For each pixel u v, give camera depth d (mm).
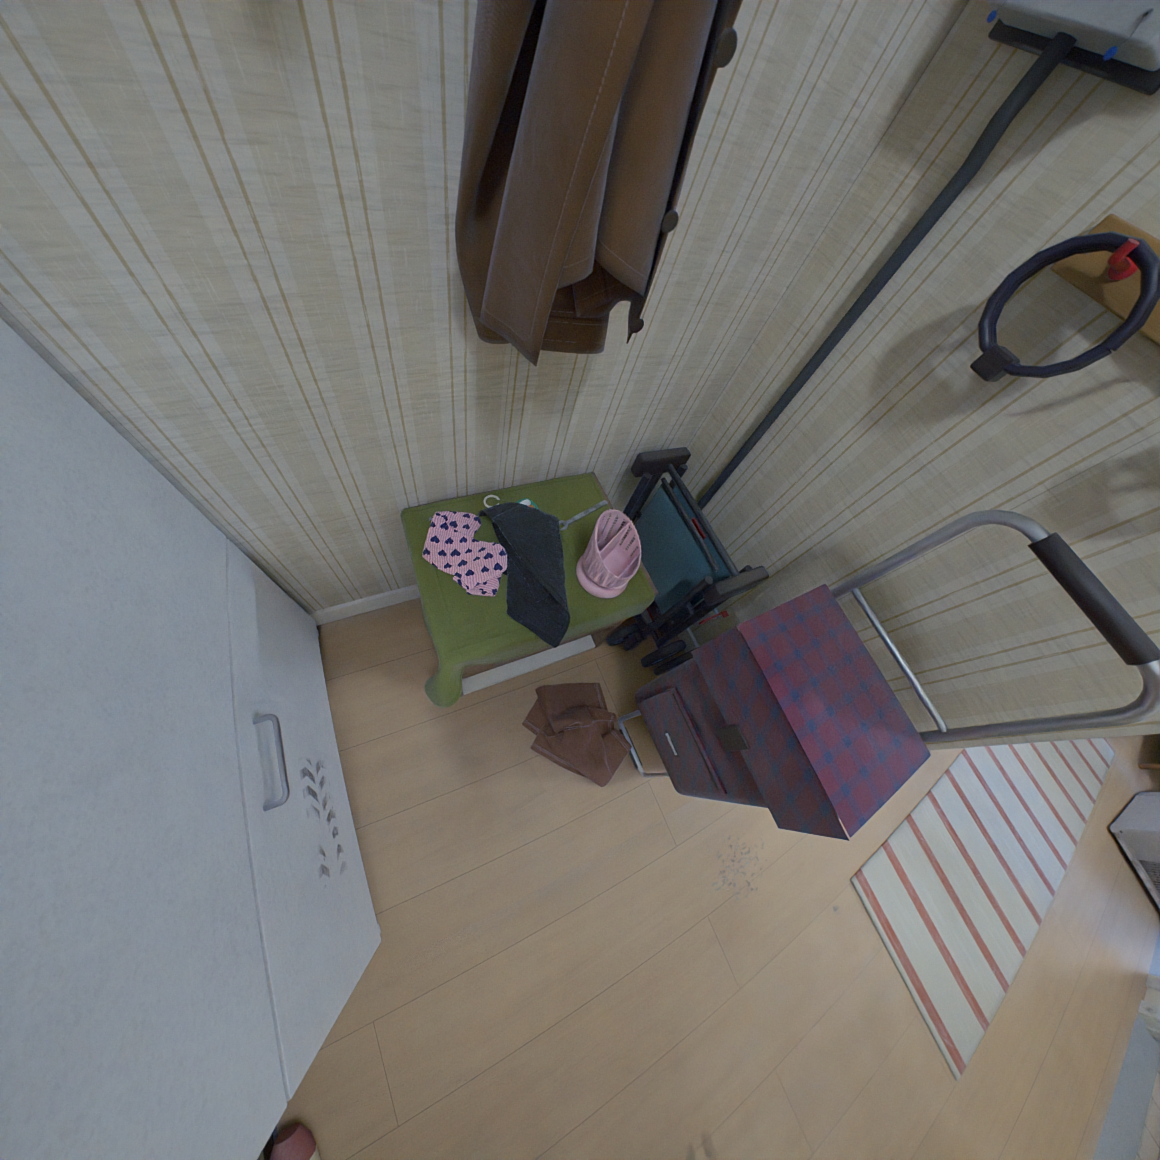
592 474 869
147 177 249
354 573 881
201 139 245
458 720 980
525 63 247
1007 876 1102
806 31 319
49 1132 157
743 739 540
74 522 293
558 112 219
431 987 704
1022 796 1270
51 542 267
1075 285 329
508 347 538
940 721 481
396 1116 595
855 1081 766
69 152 220
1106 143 289
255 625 600
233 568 573
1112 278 304
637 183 265
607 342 599
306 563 770
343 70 247
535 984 747
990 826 1178
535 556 697
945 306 440
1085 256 316
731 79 338
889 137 430
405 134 294
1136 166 279
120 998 215
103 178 238
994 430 432
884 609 626
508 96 265
